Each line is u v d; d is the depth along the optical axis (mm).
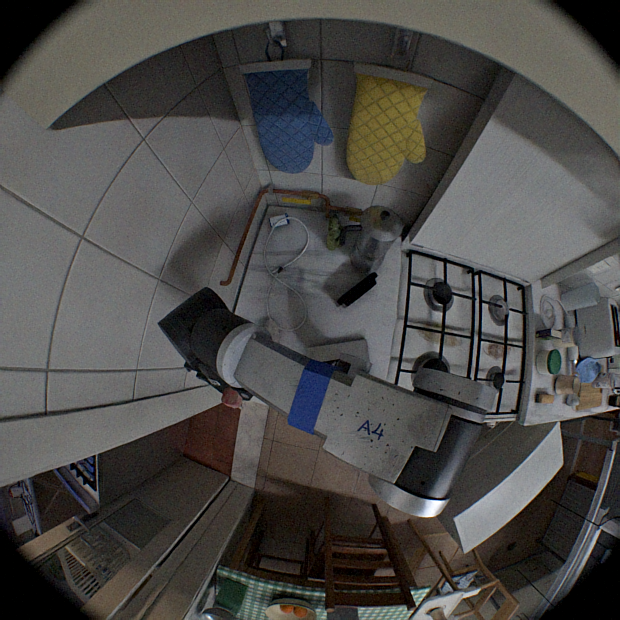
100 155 122
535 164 214
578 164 152
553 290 559
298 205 653
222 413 1338
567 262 380
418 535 885
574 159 151
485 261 562
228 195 425
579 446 988
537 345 516
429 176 410
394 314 562
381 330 554
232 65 217
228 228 470
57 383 115
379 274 589
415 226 510
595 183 152
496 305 563
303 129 325
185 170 269
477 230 453
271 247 618
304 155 393
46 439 84
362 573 631
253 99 264
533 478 484
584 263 317
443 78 184
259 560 949
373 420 106
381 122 277
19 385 70
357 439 105
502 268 559
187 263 348
